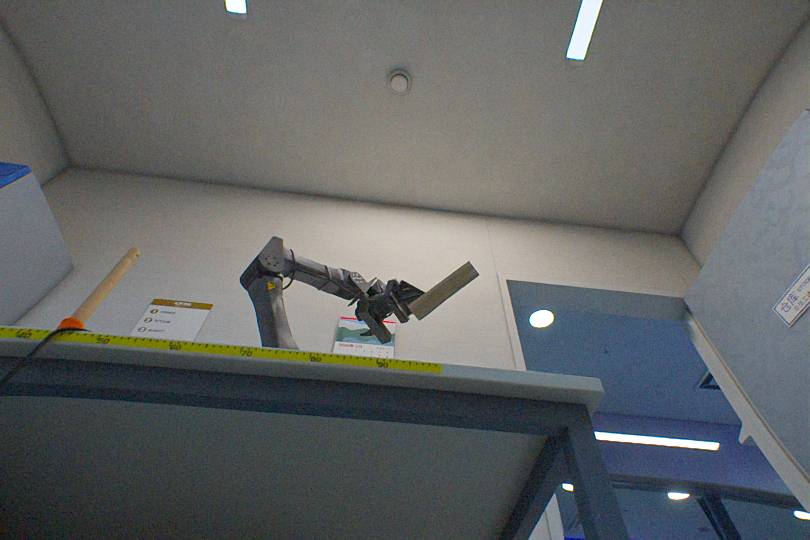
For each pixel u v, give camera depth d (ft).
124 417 2.619
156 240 6.912
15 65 7.189
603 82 7.301
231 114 7.657
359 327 5.944
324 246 7.299
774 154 5.890
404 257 7.328
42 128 7.605
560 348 13.509
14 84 7.164
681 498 18.157
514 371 2.487
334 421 2.626
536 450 2.765
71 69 7.313
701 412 15.122
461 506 3.152
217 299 6.106
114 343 2.321
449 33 6.918
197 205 7.761
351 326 5.942
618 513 2.057
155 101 7.551
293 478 2.971
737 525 19.178
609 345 13.408
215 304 6.031
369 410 2.331
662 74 7.225
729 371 6.421
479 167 8.137
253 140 7.908
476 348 5.965
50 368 2.291
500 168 8.146
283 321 3.320
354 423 2.636
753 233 6.051
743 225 6.232
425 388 2.455
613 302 7.378
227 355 2.346
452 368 2.450
